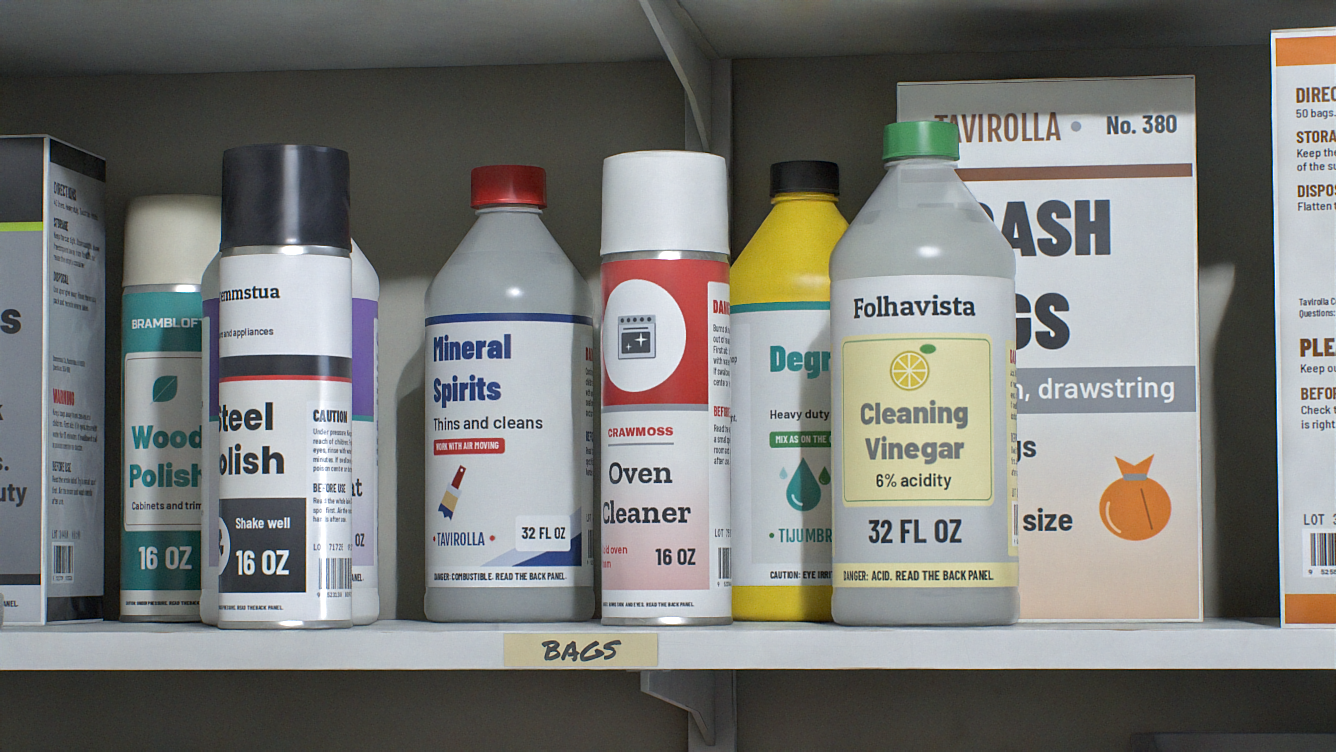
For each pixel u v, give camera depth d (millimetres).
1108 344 1588
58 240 1691
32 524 1665
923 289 1503
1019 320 1595
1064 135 1597
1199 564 1576
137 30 1669
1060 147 1597
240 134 1823
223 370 1535
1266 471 1734
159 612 1718
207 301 1621
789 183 1684
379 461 1801
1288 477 1445
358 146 1813
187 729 1807
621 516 1557
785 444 1648
